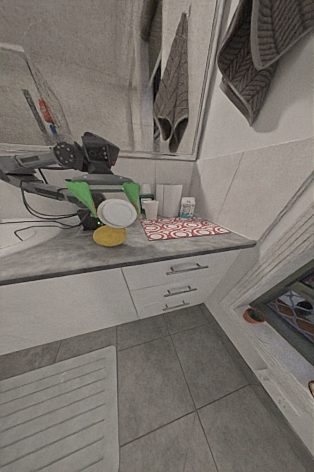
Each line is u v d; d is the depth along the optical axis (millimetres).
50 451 404
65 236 404
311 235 269
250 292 451
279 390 402
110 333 719
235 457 402
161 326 755
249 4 247
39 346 660
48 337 546
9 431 435
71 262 281
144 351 645
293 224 285
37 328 461
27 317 393
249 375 537
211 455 404
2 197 500
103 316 539
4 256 299
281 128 283
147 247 346
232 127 390
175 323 772
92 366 587
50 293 339
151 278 420
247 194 381
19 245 323
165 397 510
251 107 298
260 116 316
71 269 268
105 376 557
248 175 366
